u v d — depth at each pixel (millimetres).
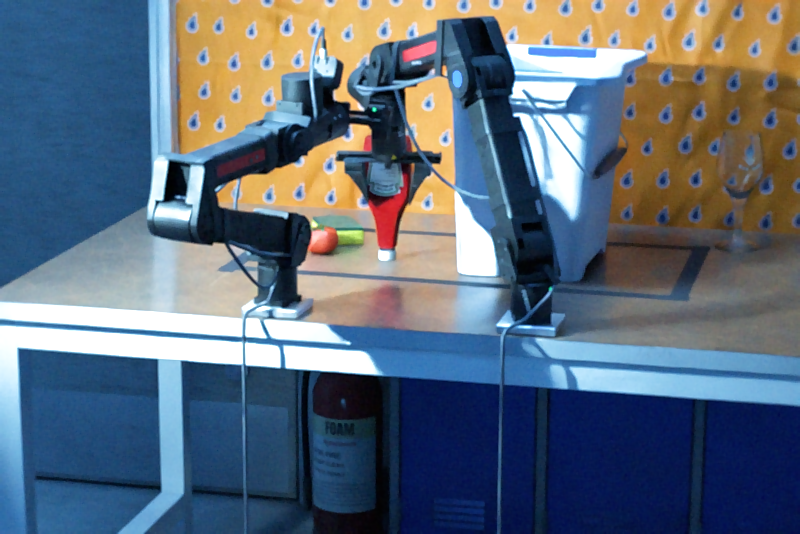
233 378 4590
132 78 4495
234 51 3853
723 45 3634
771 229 3688
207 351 3133
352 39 3794
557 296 3233
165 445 4010
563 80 3208
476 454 4034
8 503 3277
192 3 3852
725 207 3699
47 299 3201
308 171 3872
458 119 3300
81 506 4598
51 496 4660
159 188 2888
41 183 4599
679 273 3385
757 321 3091
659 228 3717
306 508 4362
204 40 3863
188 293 3242
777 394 2937
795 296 3239
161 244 3575
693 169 3697
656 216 3733
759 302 3202
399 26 3767
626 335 3012
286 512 4572
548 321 3021
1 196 4628
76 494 4675
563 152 3263
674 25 3647
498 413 4004
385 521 4521
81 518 4524
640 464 3964
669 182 3713
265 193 3903
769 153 3658
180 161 2874
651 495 3973
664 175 3712
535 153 3277
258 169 3003
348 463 4263
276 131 3031
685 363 2949
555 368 3007
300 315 3105
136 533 3813
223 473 4660
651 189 3724
